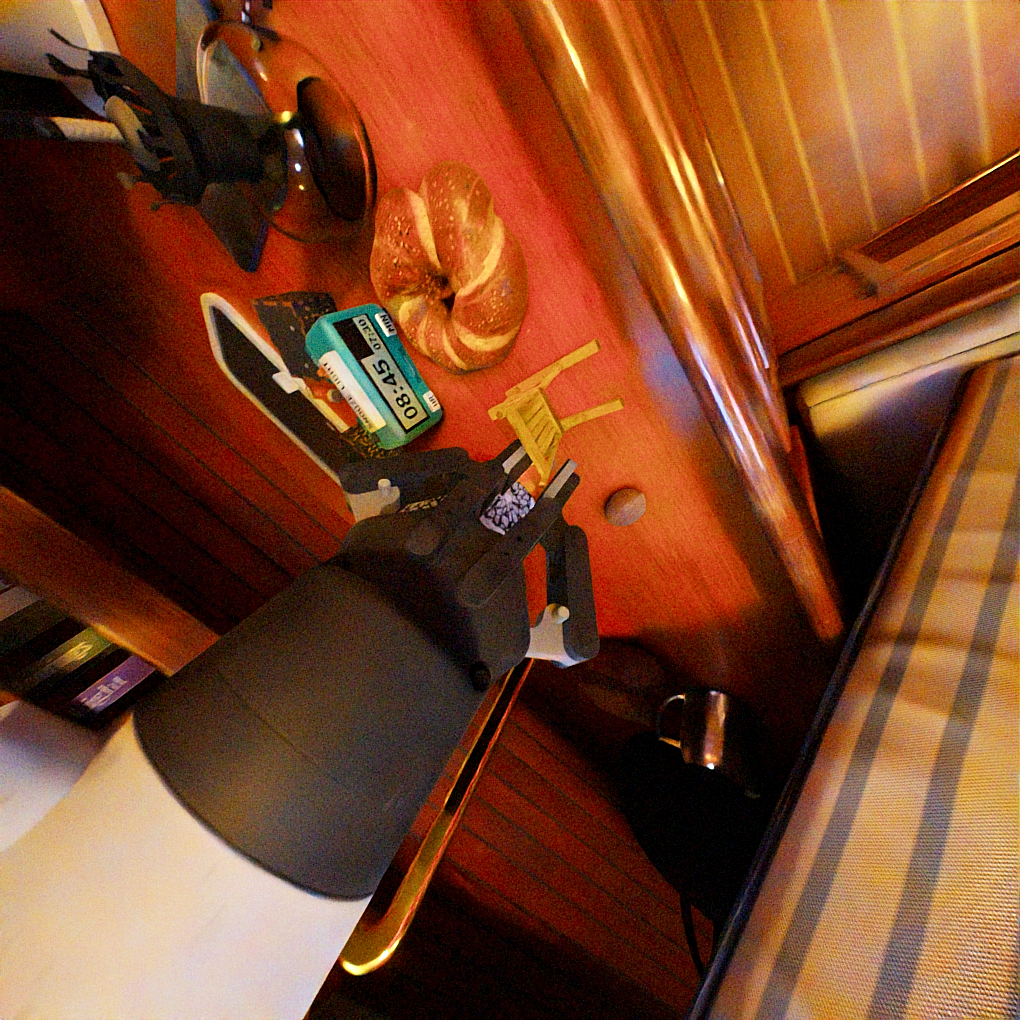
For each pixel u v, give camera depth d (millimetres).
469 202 147
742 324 187
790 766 402
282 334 264
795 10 499
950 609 161
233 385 488
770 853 142
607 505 242
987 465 201
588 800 766
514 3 98
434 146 163
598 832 757
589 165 114
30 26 195
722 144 615
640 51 212
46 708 282
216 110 137
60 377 494
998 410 223
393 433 249
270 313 253
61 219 413
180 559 516
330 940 58
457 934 585
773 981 115
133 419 526
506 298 169
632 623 366
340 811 59
